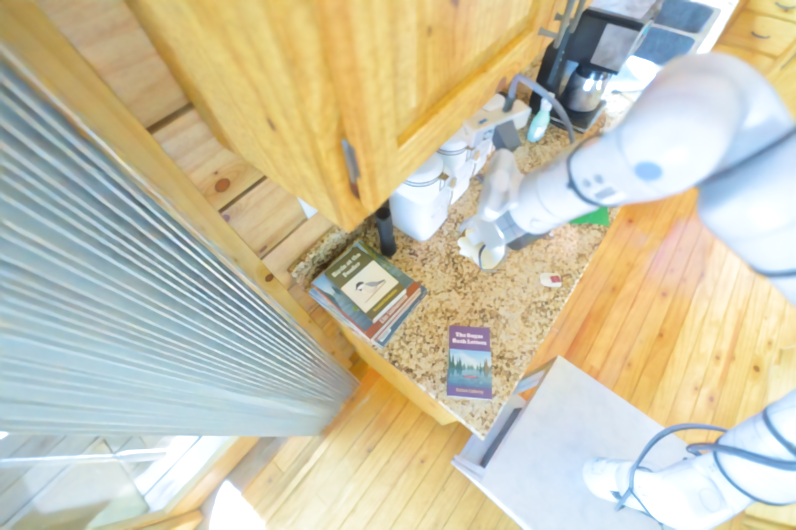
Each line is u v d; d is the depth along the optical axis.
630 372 1.586
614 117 1.187
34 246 0.284
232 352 0.628
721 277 1.816
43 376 0.349
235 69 0.276
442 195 0.841
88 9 0.320
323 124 0.266
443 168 0.783
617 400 0.845
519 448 0.803
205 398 0.611
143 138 0.396
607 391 0.858
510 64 0.457
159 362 0.484
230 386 0.660
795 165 0.192
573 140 0.376
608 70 0.947
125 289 0.381
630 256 1.915
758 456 0.349
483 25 0.345
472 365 0.747
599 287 1.825
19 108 0.232
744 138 0.215
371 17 0.221
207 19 0.246
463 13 0.305
